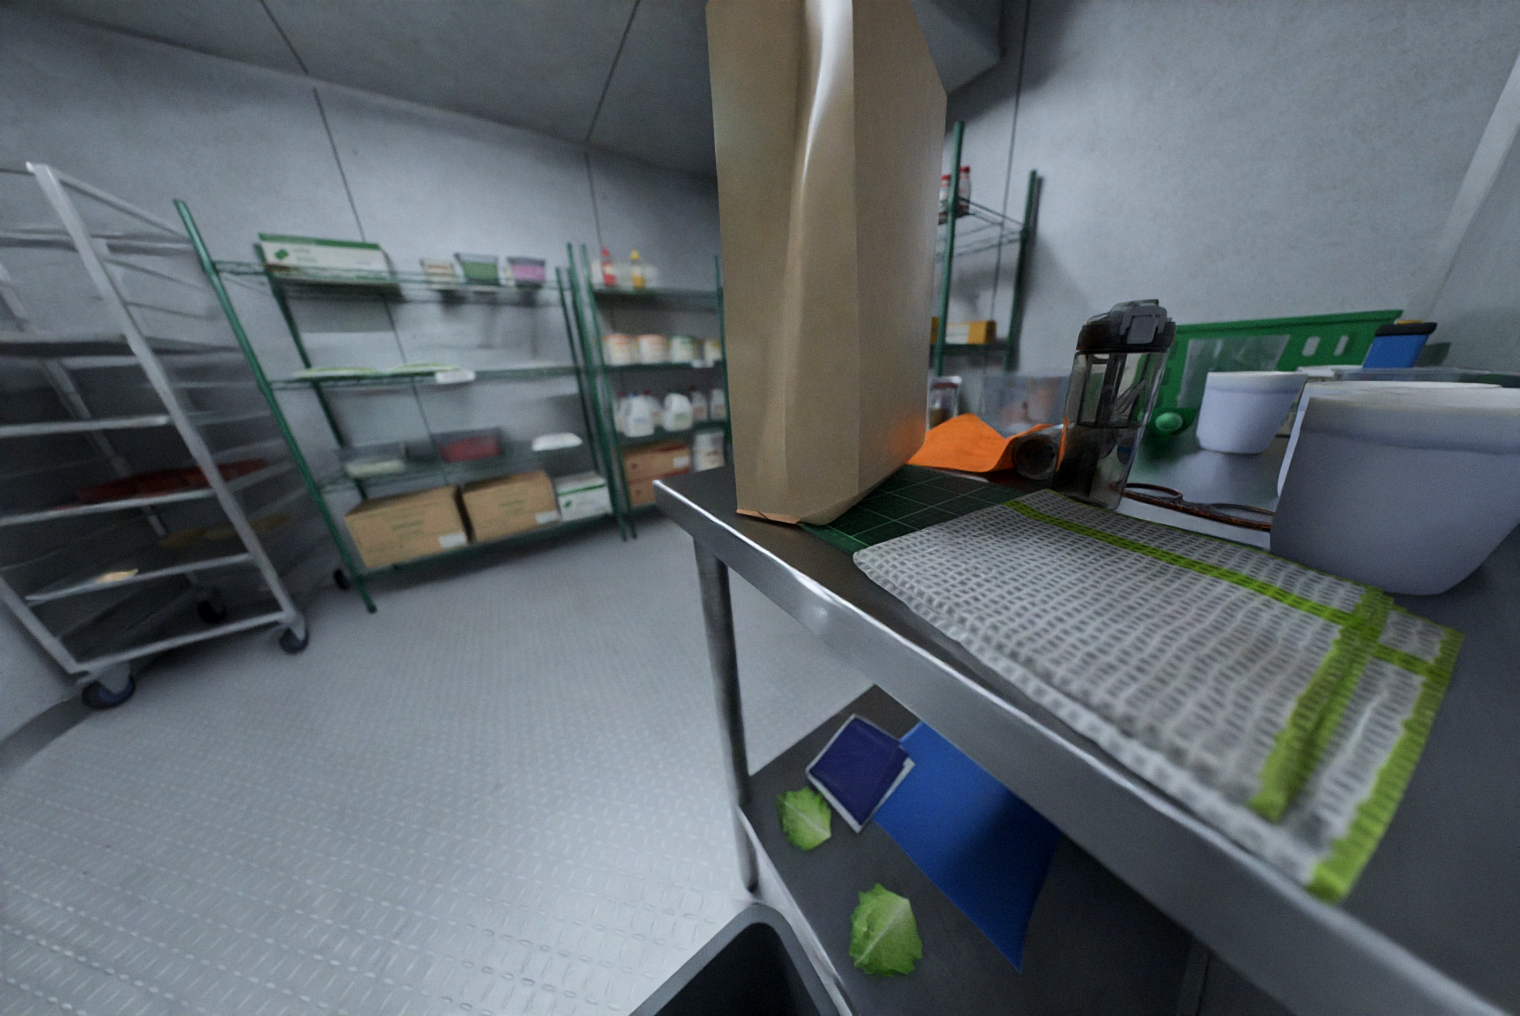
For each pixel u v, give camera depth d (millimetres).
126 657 1192
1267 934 91
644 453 2310
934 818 585
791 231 246
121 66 1271
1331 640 148
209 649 1475
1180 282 1071
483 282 1630
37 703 1078
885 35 212
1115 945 441
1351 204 822
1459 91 698
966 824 574
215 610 1629
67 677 1161
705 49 1512
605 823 853
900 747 696
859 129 203
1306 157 854
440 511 1784
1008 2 1224
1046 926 461
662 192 2418
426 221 1830
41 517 1041
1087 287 1248
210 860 792
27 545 1152
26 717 1048
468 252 1951
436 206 1836
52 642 1100
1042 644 152
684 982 330
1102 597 180
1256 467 407
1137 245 1125
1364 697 128
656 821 854
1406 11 719
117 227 1347
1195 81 958
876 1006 408
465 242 1934
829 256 229
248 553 1307
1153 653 144
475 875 763
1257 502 313
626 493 2255
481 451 1835
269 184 1526
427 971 633
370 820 866
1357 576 194
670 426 2365
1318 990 85
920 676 171
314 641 1505
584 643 1450
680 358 2303
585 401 2475
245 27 1277
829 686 1210
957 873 517
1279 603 170
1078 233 1232
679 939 666
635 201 2343
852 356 243
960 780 638
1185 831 101
